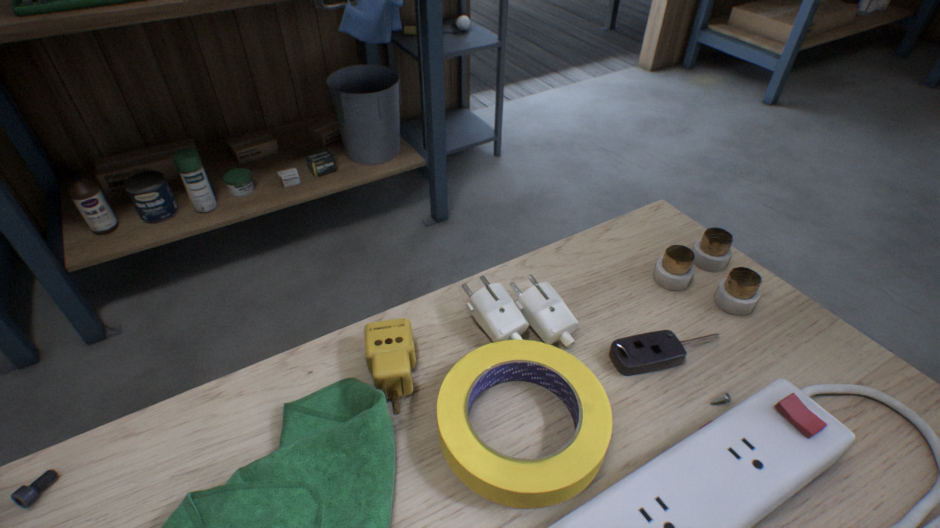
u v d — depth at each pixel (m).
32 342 1.608
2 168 1.767
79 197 1.506
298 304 1.721
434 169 1.872
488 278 0.505
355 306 1.714
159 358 1.562
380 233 1.989
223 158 1.921
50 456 0.374
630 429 0.388
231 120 2.041
